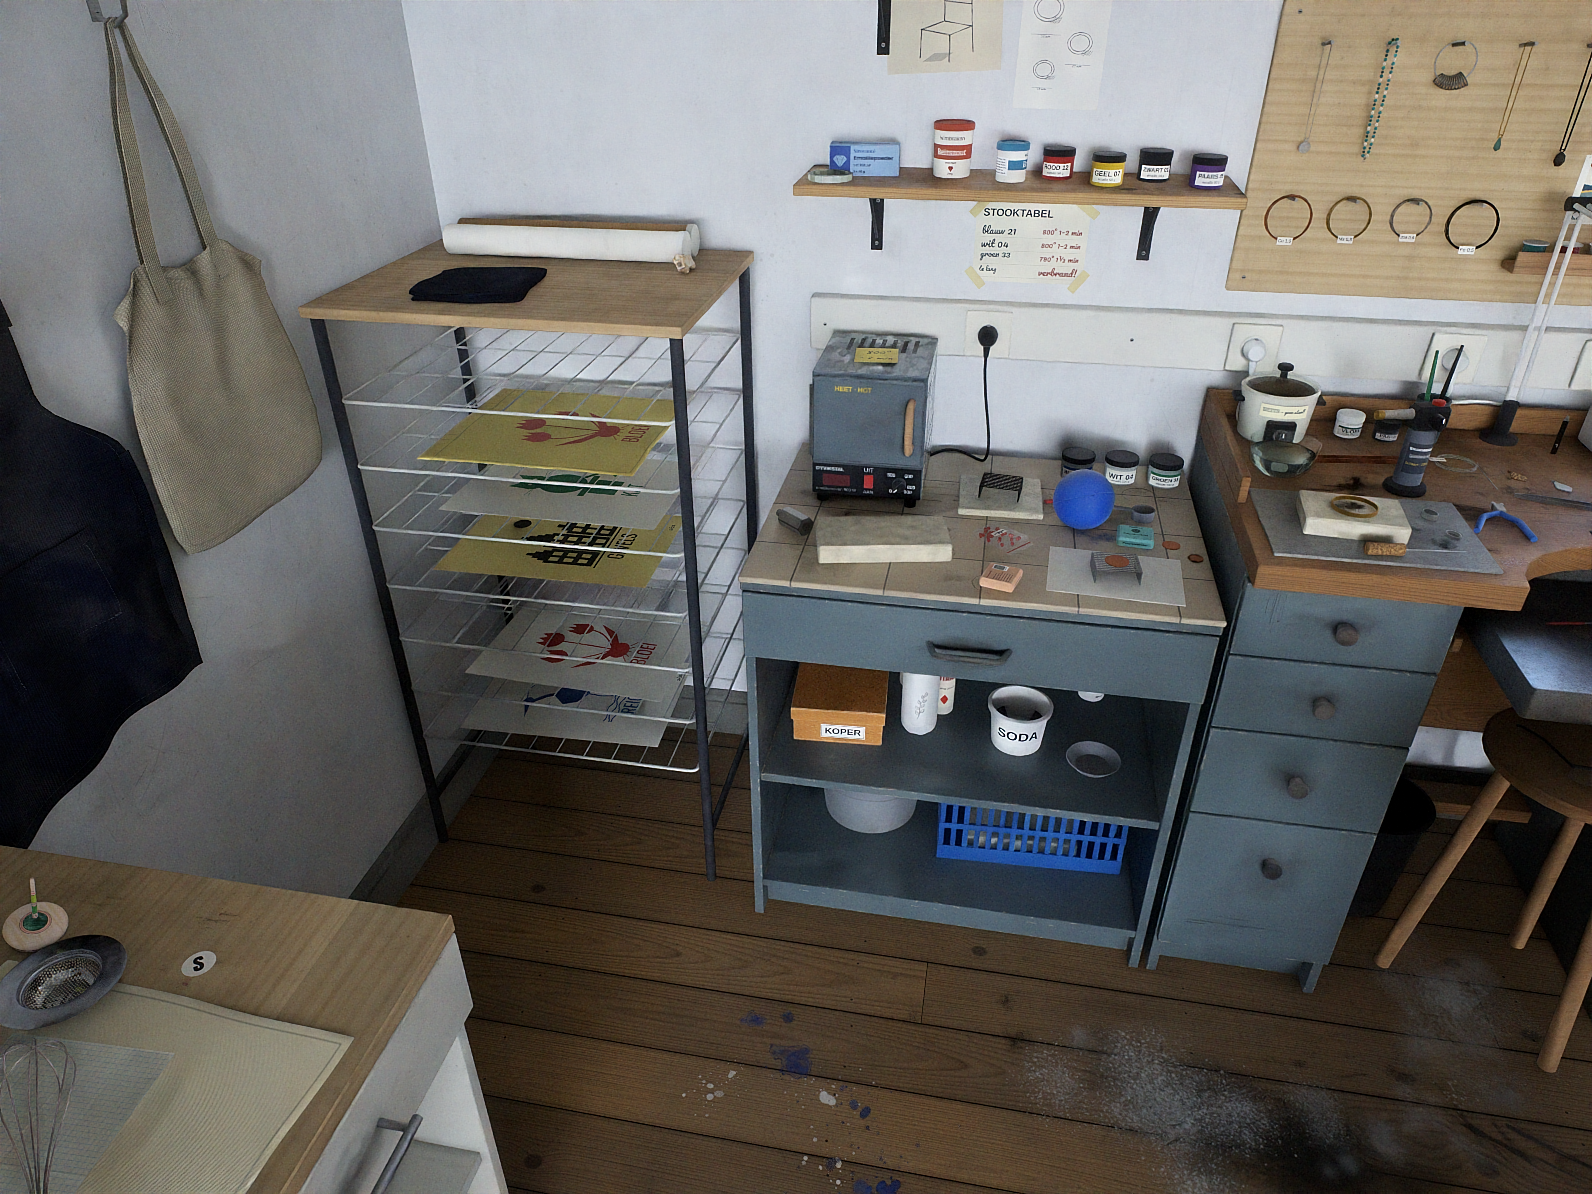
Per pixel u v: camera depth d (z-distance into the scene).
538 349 2.219
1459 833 1.815
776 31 1.825
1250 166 1.785
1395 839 1.989
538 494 2.018
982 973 2.015
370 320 1.686
